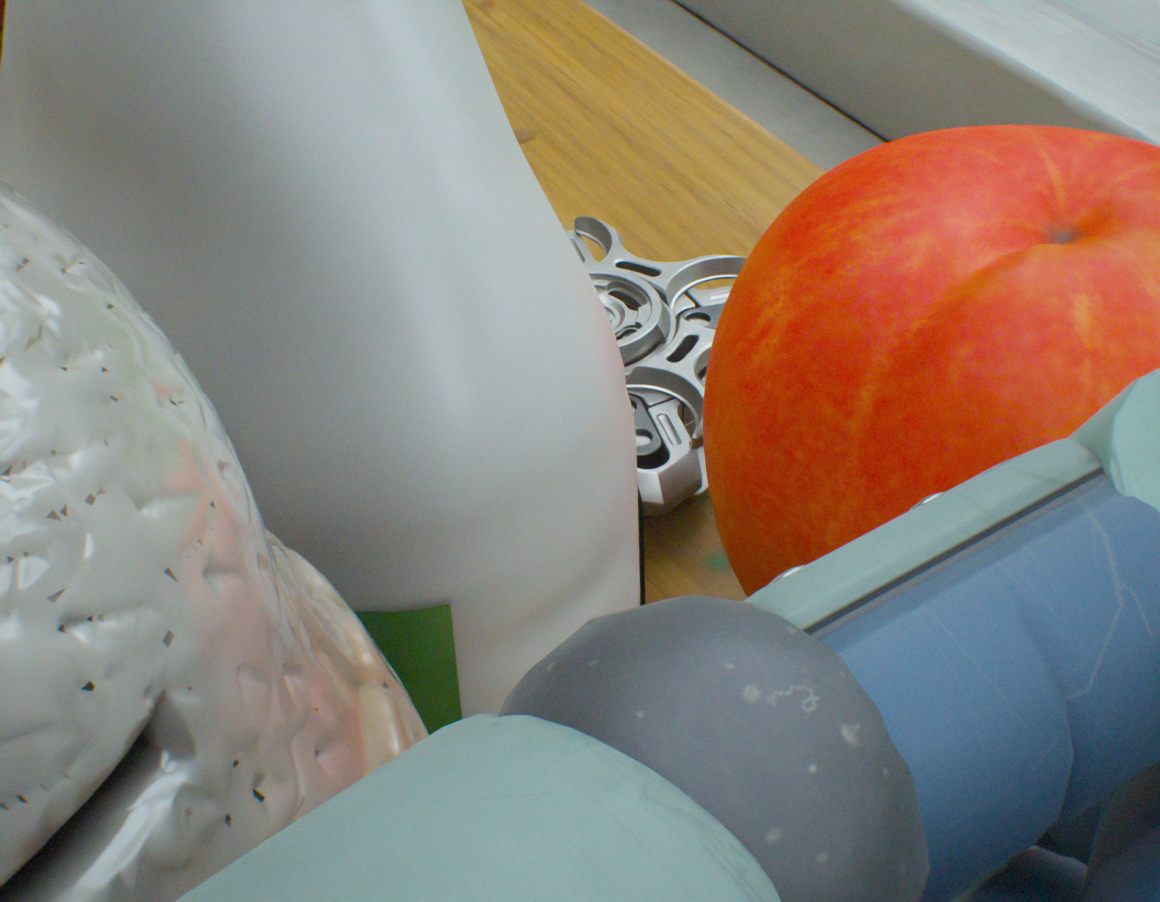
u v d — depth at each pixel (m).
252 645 0.118
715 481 0.250
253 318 0.176
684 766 0.073
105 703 0.102
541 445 0.184
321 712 0.131
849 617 0.081
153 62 0.169
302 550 0.183
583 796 0.070
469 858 0.067
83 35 0.172
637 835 0.069
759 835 0.073
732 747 0.074
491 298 0.180
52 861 0.104
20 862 0.098
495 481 0.182
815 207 0.245
